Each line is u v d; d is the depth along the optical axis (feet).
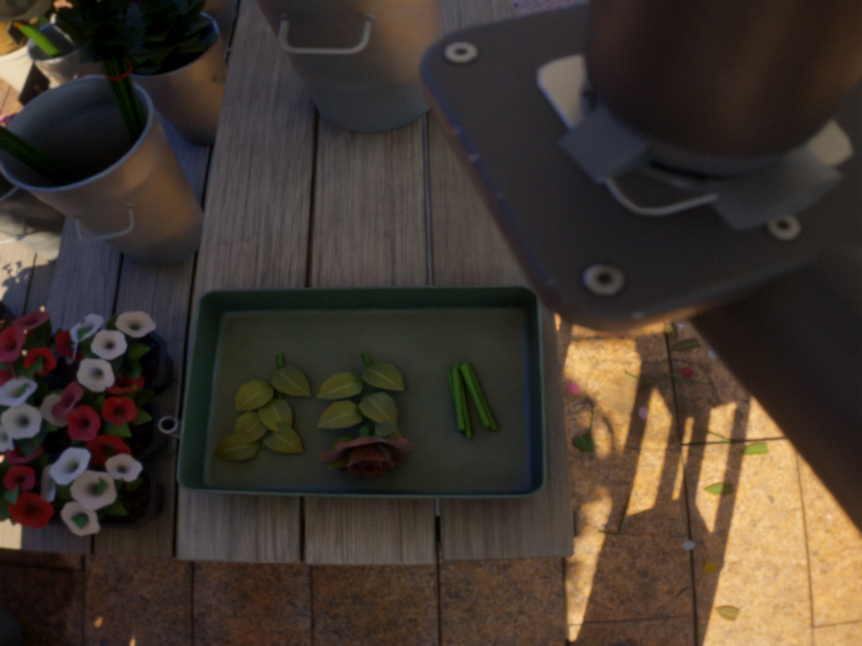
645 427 4.486
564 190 0.316
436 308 2.057
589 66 0.288
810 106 0.244
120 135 2.788
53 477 2.309
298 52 1.742
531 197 0.315
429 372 1.998
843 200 0.305
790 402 0.309
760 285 0.299
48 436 2.649
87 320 2.574
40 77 3.141
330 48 1.733
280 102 2.418
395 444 1.790
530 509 1.846
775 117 0.249
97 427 2.387
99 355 2.472
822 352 0.292
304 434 1.954
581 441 4.477
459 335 2.034
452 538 1.831
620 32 0.246
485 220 2.180
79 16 1.915
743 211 0.302
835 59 0.216
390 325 2.059
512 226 0.313
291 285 2.142
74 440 2.483
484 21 2.508
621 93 0.274
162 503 2.691
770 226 0.301
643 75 0.254
